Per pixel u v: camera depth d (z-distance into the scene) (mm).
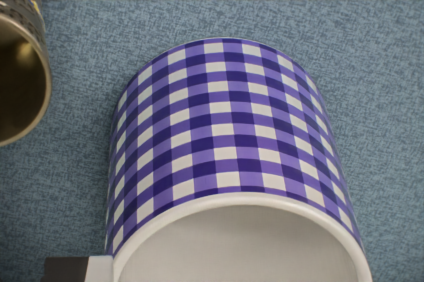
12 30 376
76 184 418
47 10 377
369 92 402
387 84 400
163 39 386
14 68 366
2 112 351
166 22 382
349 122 408
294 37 388
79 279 230
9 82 361
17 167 412
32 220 426
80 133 405
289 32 386
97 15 379
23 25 322
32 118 337
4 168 412
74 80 393
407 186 426
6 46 378
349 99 403
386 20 386
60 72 391
